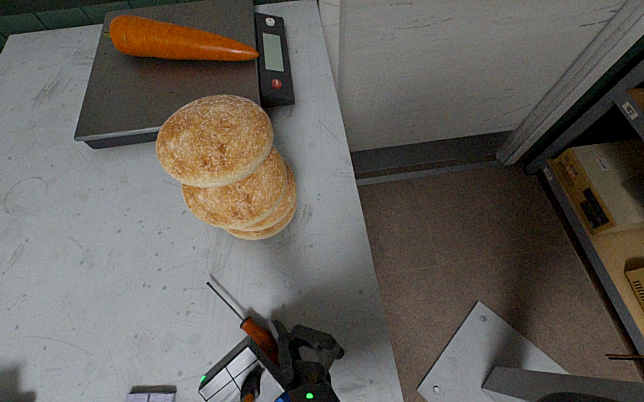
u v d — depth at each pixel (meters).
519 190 1.465
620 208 1.142
